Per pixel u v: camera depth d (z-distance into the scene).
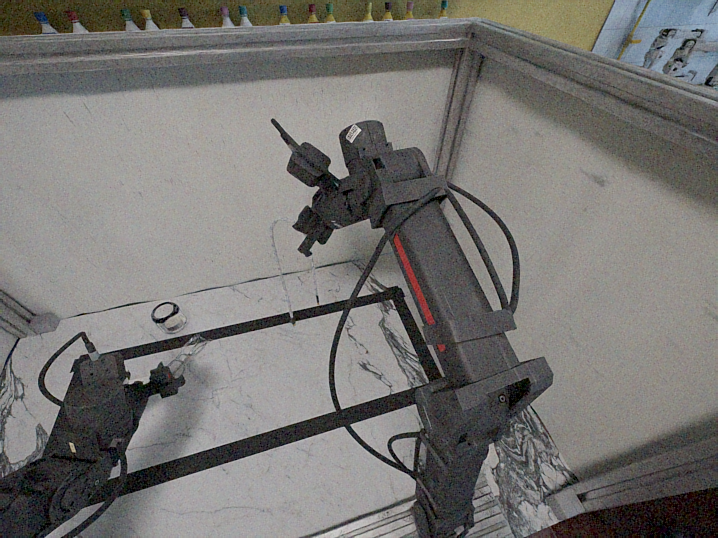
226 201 0.743
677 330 0.393
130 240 0.737
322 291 0.920
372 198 0.343
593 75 0.387
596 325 0.499
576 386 0.566
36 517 0.340
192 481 0.595
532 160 0.561
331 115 0.670
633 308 0.438
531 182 0.570
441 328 0.262
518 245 0.638
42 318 0.802
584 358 0.535
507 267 0.685
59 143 0.565
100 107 0.547
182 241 0.785
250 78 0.580
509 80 0.578
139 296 0.869
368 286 0.935
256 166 0.702
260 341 0.803
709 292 0.355
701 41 1.227
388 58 0.620
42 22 0.896
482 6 1.248
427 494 0.416
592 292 0.498
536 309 0.624
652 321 0.419
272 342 0.802
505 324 0.257
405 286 0.936
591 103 0.396
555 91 0.492
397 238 0.314
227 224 0.786
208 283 0.909
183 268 0.842
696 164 0.345
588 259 0.494
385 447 0.638
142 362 0.760
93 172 0.613
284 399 0.703
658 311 0.409
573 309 0.541
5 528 0.304
